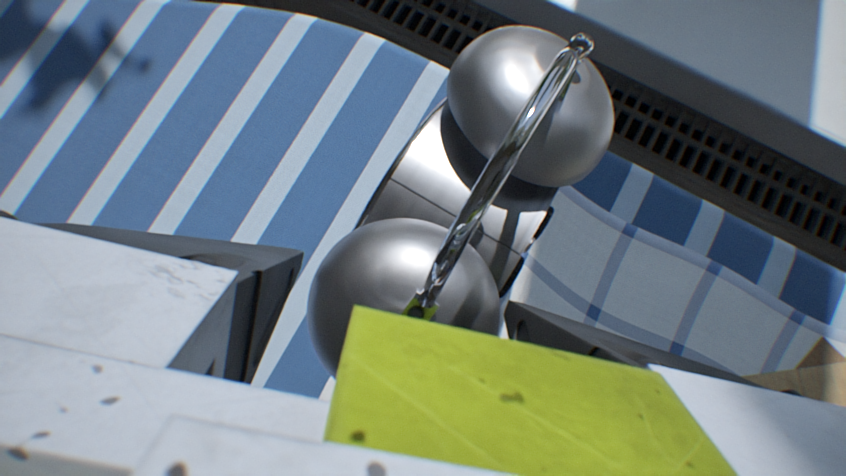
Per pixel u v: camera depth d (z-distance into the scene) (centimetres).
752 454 5.3
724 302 25.7
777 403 6.7
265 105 28.0
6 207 26.9
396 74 28.3
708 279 25.9
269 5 56.2
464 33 46.3
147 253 5.7
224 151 27.5
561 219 26.5
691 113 44.8
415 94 28.0
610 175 27.1
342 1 47.0
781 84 31.2
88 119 27.9
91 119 27.9
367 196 26.9
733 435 5.6
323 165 27.3
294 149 27.5
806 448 5.8
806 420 6.4
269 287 8.5
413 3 46.9
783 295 25.8
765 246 26.3
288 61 28.5
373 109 27.9
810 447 5.8
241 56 28.5
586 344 8.5
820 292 25.8
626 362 7.2
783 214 43.3
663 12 32.2
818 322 25.4
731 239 26.4
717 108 33.4
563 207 26.7
